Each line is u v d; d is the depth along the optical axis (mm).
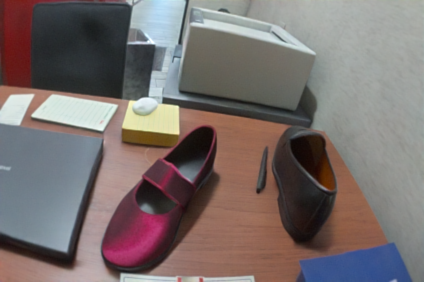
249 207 397
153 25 4395
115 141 458
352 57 593
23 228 241
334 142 649
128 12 878
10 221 240
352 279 268
